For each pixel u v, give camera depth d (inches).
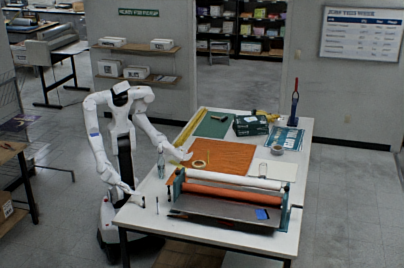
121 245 111.49
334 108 212.90
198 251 138.63
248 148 142.72
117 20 225.91
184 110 237.86
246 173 128.03
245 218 101.41
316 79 209.19
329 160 206.56
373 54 196.19
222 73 333.22
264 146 143.52
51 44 254.56
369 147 216.28
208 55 381.51
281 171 128.33
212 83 311.49
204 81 315.70
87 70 341.92
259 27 356.38
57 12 386.83
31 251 148.68
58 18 389.73
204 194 110.00
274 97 284.83
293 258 96.23
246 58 372.03
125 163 134.75
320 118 217.23
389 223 162.02
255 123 149.83
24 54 323.89
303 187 121.00
